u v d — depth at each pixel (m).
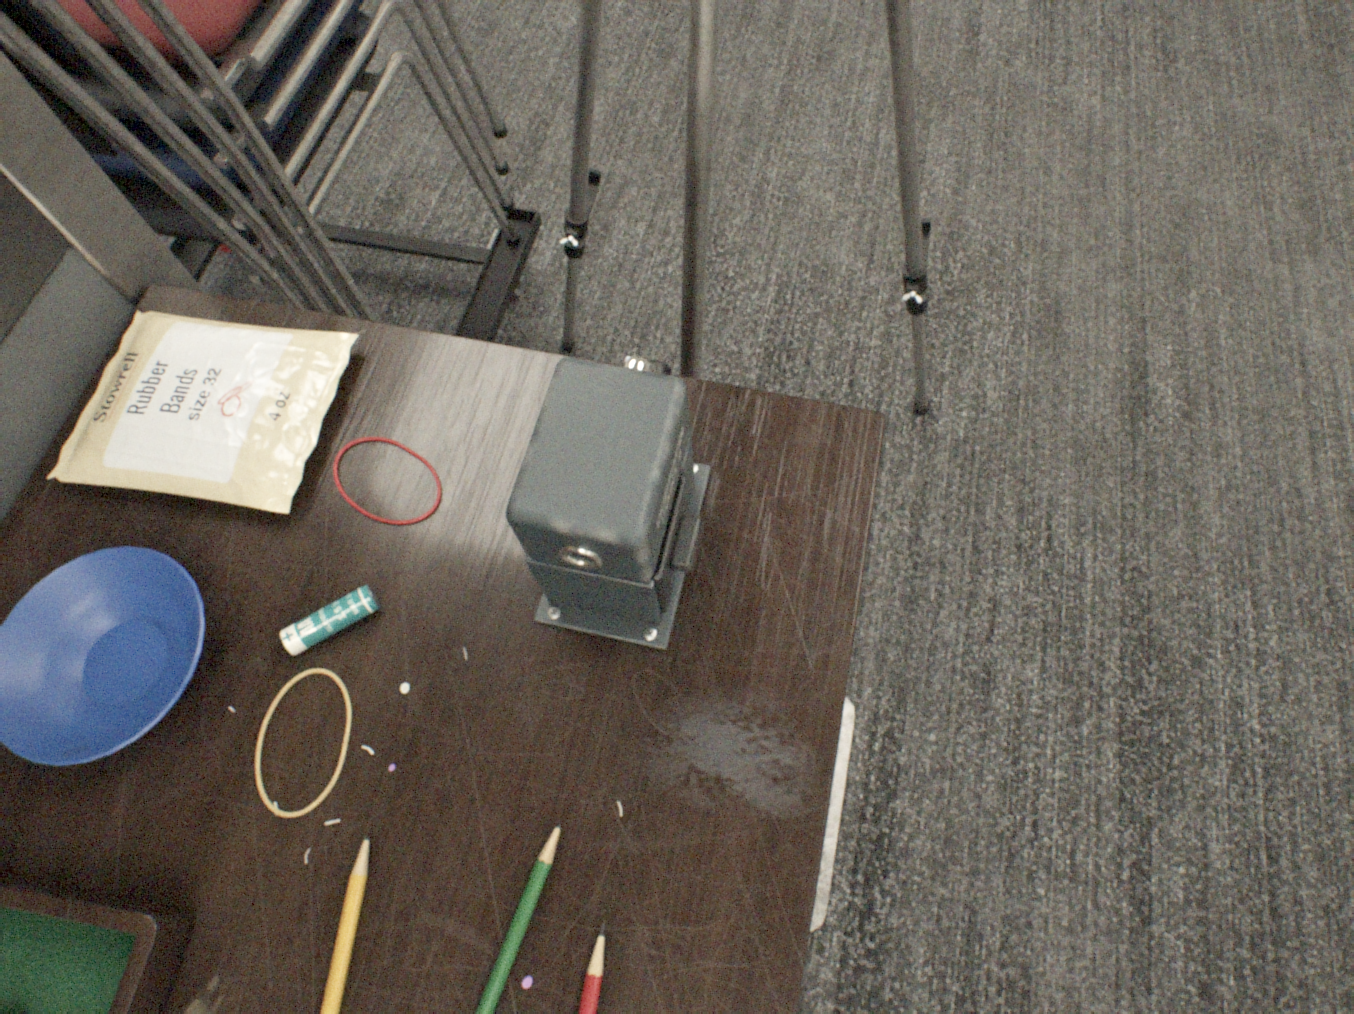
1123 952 1.060
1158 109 1.729
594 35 0.830
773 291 1.538
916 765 1.168
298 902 0.393
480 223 1.629
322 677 0.440
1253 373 1.439
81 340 0.523
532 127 1.743
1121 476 1.357
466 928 0.387
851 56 1.819
